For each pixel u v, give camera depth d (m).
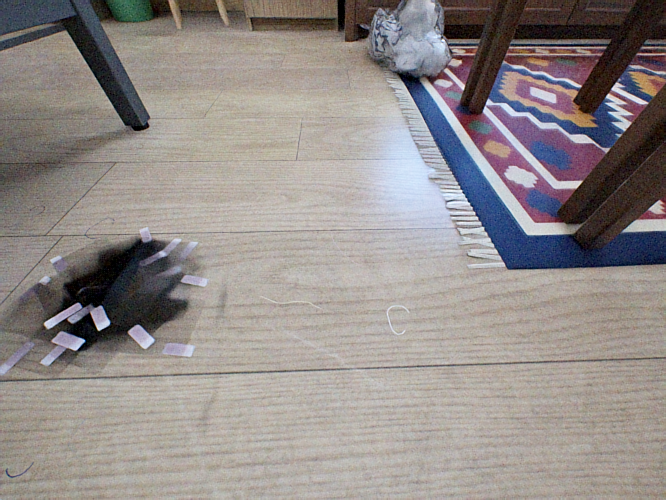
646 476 0.209
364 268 0.341
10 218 0.397
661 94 0.273
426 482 0.205
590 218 0.346
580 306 0.308
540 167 0.492
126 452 0.216
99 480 0.204
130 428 0.226
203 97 0.716
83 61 0.922
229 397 0.243
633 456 0.217
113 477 0.206
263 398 0.242
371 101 0.708
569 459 0.215
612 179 0.328
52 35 1.174
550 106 0.682
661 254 0.354
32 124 0.601
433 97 0.716
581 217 0.378
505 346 0.276
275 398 0.242
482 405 0.240
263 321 0.292
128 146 0.540
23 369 0.257
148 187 0.450
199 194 0.439
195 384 0.250
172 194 0.438
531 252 0.355
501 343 0.278
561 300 0.313
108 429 0.226
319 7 1.194
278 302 0.307
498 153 0.524
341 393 0.246
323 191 0.447
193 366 0.260
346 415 0.234
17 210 0.409
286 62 0.935
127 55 0.976
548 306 0.307
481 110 0.636
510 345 0.277
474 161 0.504
